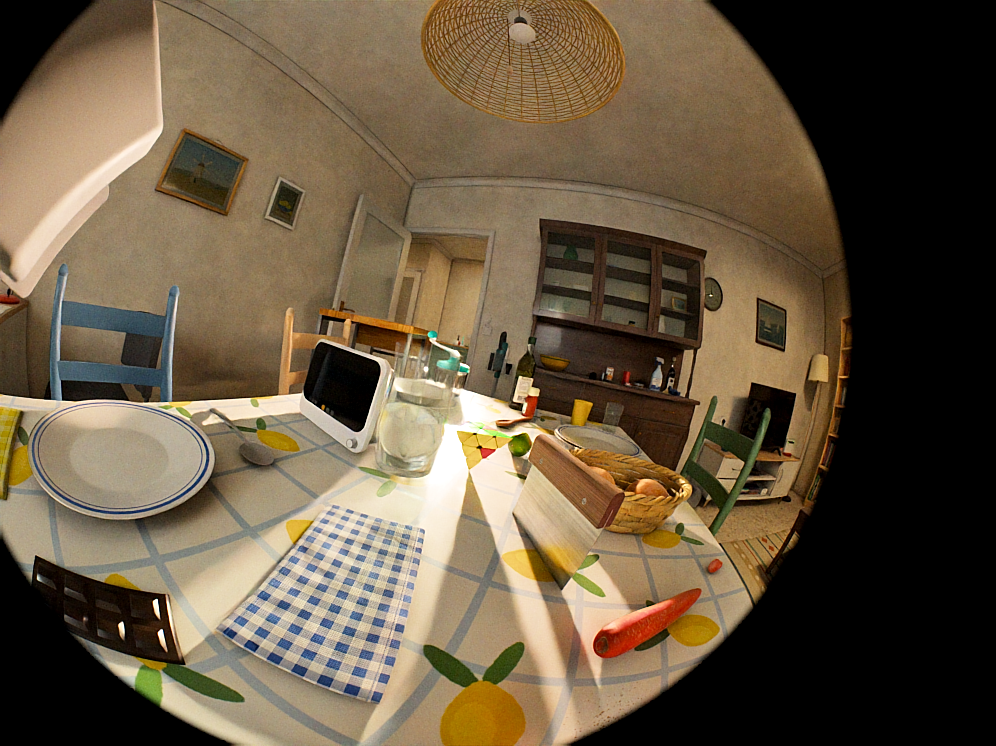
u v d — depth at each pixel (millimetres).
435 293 5617
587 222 2114
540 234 2186
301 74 1414
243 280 1609
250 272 1642
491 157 2214
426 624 126
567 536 187
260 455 329
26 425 89
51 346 260
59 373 279
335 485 315
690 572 94
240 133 1281
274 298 1851
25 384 373
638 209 1844
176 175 1036
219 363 1546
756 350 1054
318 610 117
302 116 1616
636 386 1692
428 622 128
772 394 760
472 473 417
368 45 1142
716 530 198
